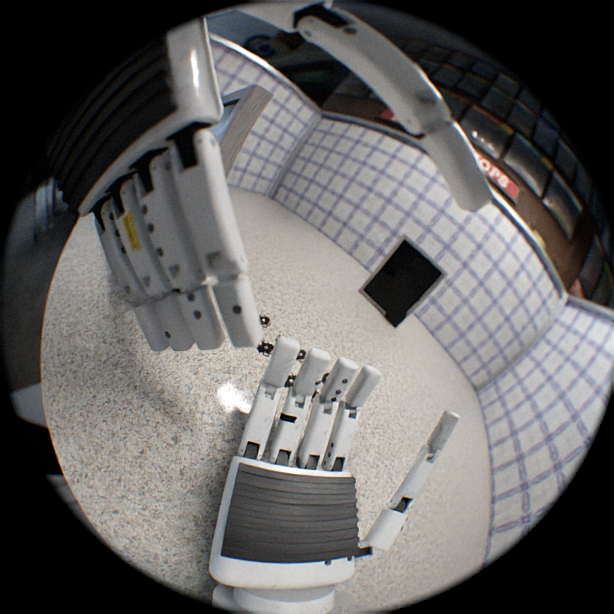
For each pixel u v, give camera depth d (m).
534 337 0.315
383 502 0.098
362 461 0.134
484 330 0.483
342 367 0.101
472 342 0.522
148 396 0.086
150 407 0.082
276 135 0.605
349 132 0.569
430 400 0.278
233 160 0.070
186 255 0.054
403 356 0.346
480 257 0.445
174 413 0.091
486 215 0.382
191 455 0.077
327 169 0.697
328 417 0.102
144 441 0.062
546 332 0.260
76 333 0.060
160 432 0.074
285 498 0.055
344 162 0.642
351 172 0.642
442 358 0.508
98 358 0.070
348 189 0.677
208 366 0.136
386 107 0.497
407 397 0.249
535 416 0.151
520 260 0.331
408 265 0.381
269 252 0.360
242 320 0.064
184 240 0.052
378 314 0.434
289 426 0.093
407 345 0.400
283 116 0.521
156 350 0.073
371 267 0.719
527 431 0.149
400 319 0.416
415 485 0.065
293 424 0.094
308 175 0.760
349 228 0.728
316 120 0.612
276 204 0.844
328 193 0.734
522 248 0.313
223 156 0.064
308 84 1.297
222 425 0.107
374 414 0.191
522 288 0.346
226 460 0.088
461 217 0.450
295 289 0.306
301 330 0.238
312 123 0.625
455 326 0.560
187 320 0.065
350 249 0.752
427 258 0.349
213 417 0.107
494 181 0.365
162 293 0.063
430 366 0.395
